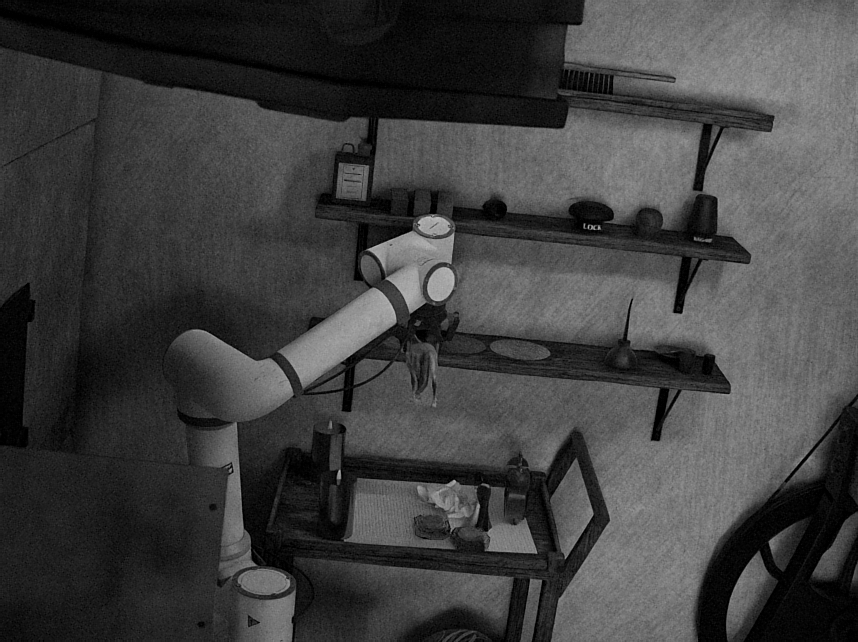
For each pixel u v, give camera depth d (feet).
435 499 8.598
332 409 9.309
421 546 8.098
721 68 8.557
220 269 8.996
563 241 8.358
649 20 8.464
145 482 3.509
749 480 9.475
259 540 9.633
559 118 3.841
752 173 8.775
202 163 8.770
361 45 3.220
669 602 9.790
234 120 8.680
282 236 8.924
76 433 9.378
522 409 9.304
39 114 7.186
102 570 3.578
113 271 9.003
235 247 8.948
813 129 8.677
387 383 9.247
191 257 8.971
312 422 9.340
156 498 3.530
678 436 9.367
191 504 3.550
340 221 8.891
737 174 8.778
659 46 8.517
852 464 8.550
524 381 9.239
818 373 9.218
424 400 9.285
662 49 8.523
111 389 9.271
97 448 9.413
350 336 6.698
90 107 8.430
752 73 8.565
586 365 8.646
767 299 9.049
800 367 9.204
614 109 8.099
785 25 8.463
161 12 3.211
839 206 8.840
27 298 7.424
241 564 7.142
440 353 8.032
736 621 9.846
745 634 9.884
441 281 6.978
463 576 9.718
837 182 8.788
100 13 3.281
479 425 9.342
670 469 9.447
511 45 3.649
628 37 8.500
